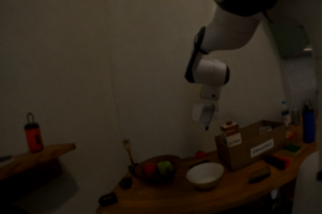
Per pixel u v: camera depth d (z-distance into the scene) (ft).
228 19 0.747
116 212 1.039
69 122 1.217
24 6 0.493
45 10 0.798
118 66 2.670
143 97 2.639
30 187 0.418
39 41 0.798
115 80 2.657
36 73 0.785
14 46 0.489
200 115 1.631
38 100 0.793
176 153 2.589
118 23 2.720
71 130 1.218
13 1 0.351
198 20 2.712
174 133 2.607
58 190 0.700
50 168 0.701
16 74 0.538
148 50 2.682
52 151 0.579
